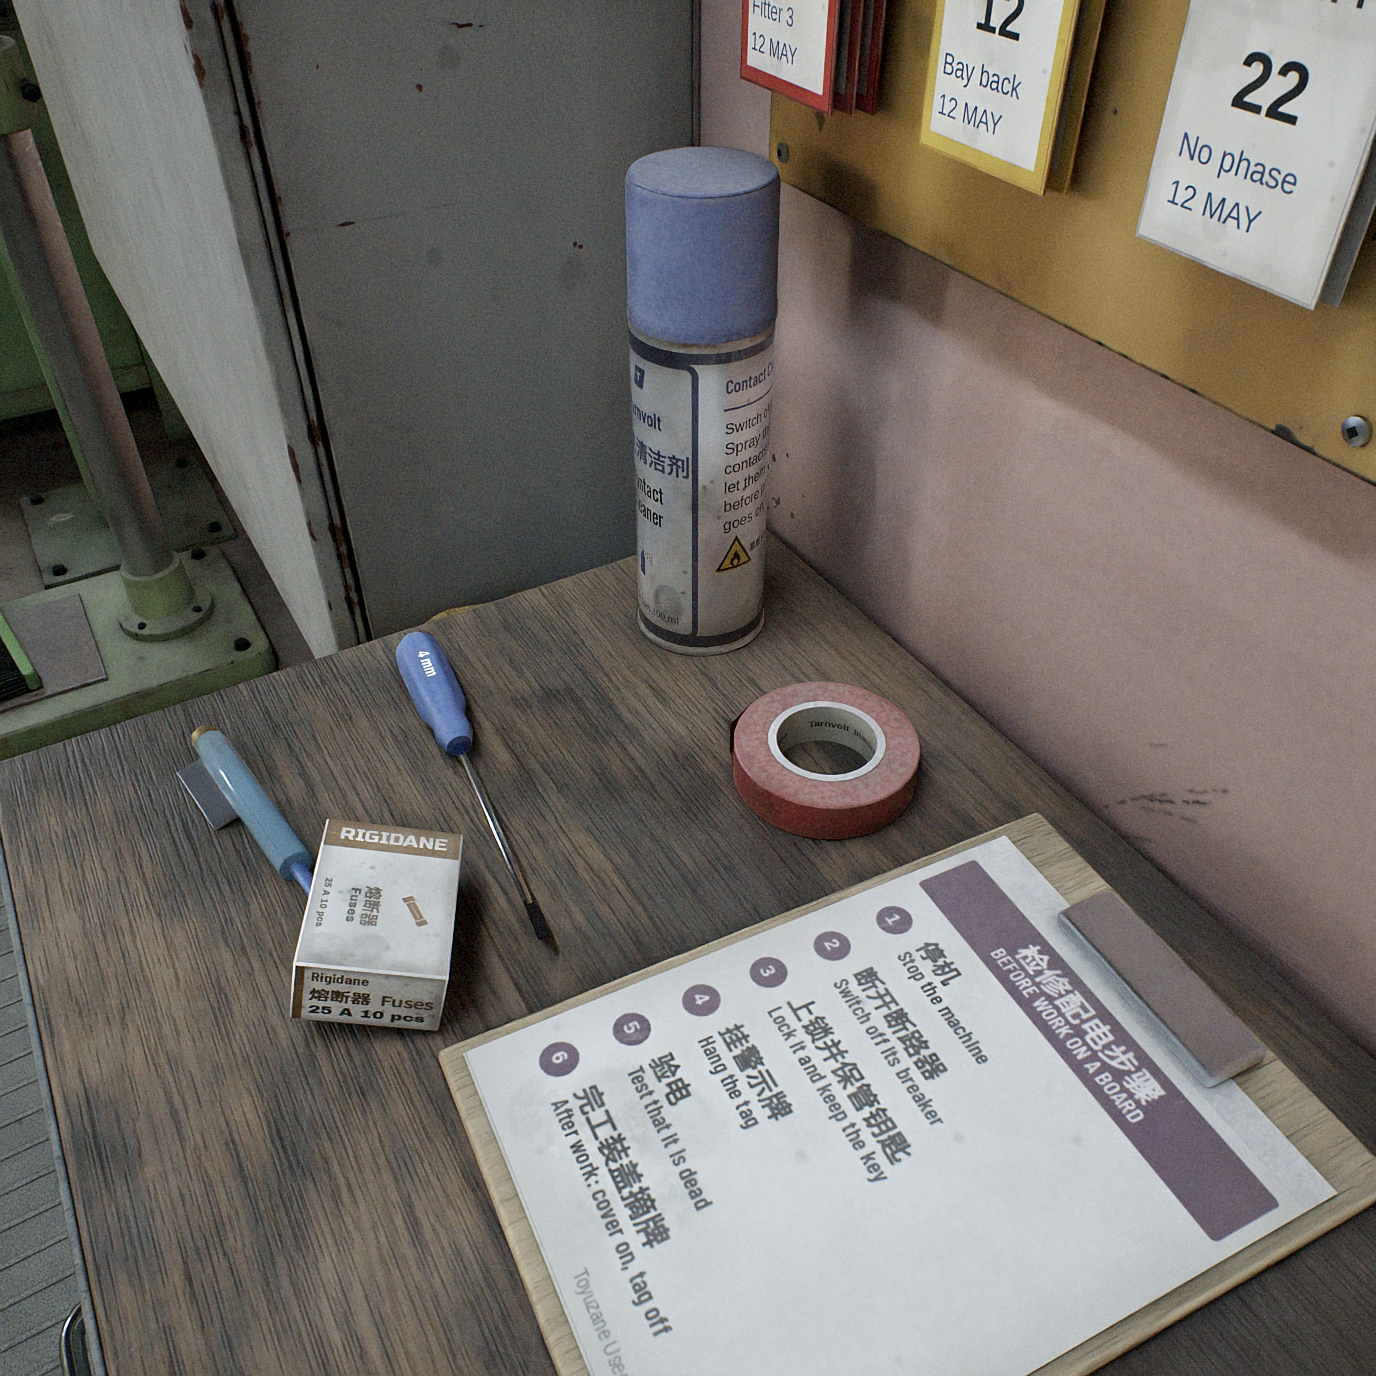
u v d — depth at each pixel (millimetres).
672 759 475
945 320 441
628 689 507
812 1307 312
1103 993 384
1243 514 355
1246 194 285
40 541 2127
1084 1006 381
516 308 546
